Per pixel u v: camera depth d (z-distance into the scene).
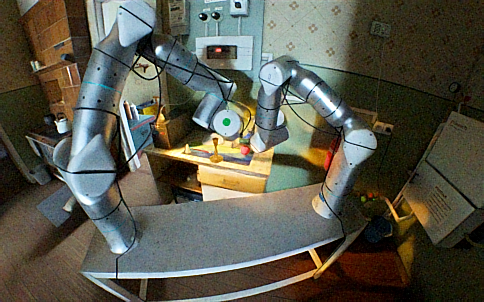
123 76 0.336
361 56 0.834
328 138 1.181
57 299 0.702
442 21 0.542
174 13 0.914
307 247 0.569
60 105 1.591
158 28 1.052
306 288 0.988
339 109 0.545
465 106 0.585
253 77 1.091
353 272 1.044
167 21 1.023
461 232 0.486
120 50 0.302
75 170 0.271
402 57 0.740
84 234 1.204
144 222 0.623
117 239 0.474
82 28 1.117
